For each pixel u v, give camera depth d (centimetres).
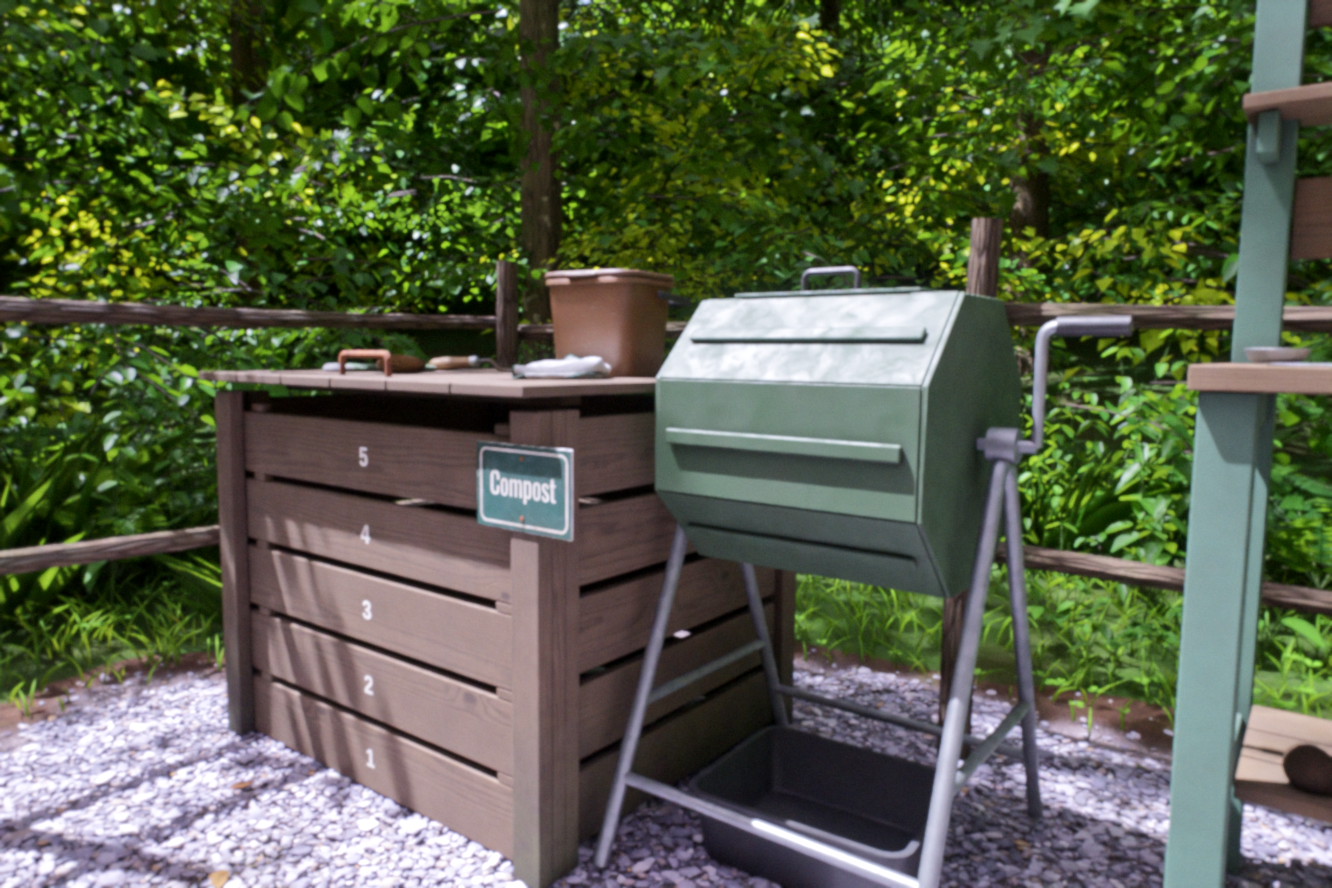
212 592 234.5
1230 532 104.5
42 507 257.1
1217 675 106.3
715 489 132.3
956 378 120.1
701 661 170.5
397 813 159.4
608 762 149.6
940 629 251.5
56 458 307.3
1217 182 902.8
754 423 127.3
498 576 140.5
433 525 149.5
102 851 145.9
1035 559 174.2
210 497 346.9
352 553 164.7
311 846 148.3
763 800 163.0
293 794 167.2
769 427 125.8
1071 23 383.4
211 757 179.7
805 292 135.1
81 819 155.0
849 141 659.1
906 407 113.3
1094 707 210.5
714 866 142.7
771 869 137.9
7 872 141.2
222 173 716.3
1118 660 240.3
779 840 125.3
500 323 252.5
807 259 392.7
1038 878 142.5
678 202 534.9
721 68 453.0
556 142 579.8
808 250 440.8
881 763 156.4
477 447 135.9
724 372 131.0
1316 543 268.1
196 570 249.0
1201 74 452.4
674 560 150.6
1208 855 108.3
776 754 167.2
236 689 188.9
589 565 142.3
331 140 400.9
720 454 131.3
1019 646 141.4
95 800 164.0
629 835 153.3
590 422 140.1
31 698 203.5
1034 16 362.4
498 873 140.4
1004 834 154.1
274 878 138.3
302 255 1242.2
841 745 160.7
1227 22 640.2
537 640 131.4
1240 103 753.9
